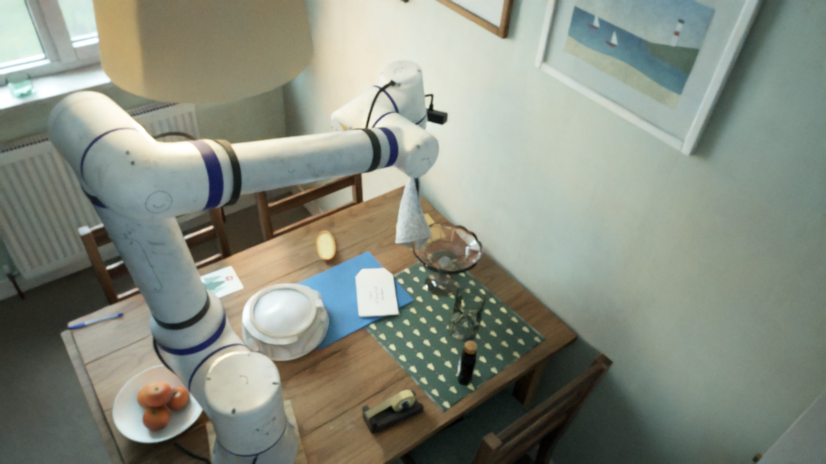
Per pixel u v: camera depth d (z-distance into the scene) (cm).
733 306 135.2
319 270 193.9
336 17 230.1
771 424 138.5
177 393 153.2
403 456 182.2
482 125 183.2
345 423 155.5
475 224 205.7
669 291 148.4
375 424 150.6
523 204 181.2
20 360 251.1
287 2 93.7
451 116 194.2
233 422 125.0
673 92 126.8
